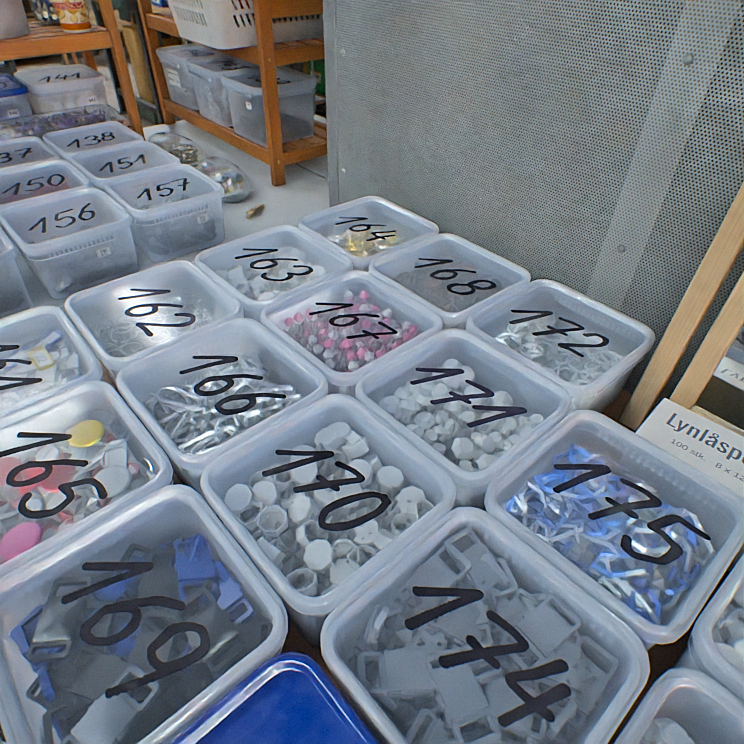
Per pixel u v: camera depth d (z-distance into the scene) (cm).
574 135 73.9
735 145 60.4
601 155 72.2
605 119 69.8
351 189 116.2
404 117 95.9
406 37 88.2
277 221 125.1
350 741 36.4
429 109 90.9
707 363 63.3
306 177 145.6
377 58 94.8
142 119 415.7
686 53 60.1
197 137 168.8
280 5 117.4
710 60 58.7
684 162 65.0
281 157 136.9
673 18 59.7
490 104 81.7
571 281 84.2
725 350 61.5
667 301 73.9
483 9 76.1
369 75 98.0
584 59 68.6
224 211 128.6
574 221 79.4
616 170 71.6
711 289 60.3
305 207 131.2
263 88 125.6
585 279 82.1
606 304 81.1
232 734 36.6
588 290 82.4
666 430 59.6
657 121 65.2
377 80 97.0
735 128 59.7
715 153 62.2
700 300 61.6
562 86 72.2
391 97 96.2
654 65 63.0
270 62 122.3
